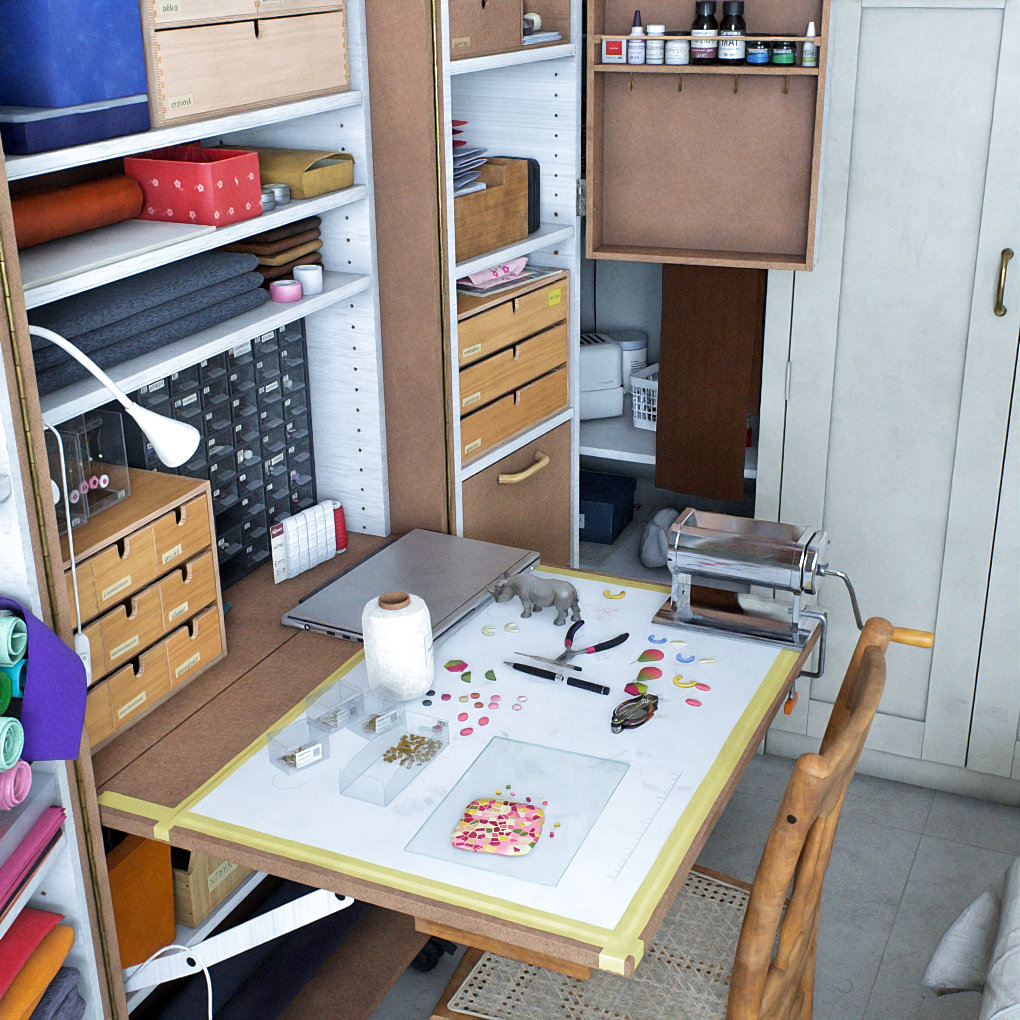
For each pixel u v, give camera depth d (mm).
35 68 1445
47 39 1429
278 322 1856
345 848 1461
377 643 1690
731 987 1507
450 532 2204
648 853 1447
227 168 1722
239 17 1707
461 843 1455
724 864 2686
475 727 1678
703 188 2364
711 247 2396
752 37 2193
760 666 1807
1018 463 2592
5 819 1347
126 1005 1614
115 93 1527
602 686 1743
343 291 1993
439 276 2052
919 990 2363
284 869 1444
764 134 2302
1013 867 1917
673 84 2318
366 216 2025
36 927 1430
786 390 2721
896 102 2469
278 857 1452
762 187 2333
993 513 2644
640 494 3554
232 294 1824
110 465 1821
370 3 1928
